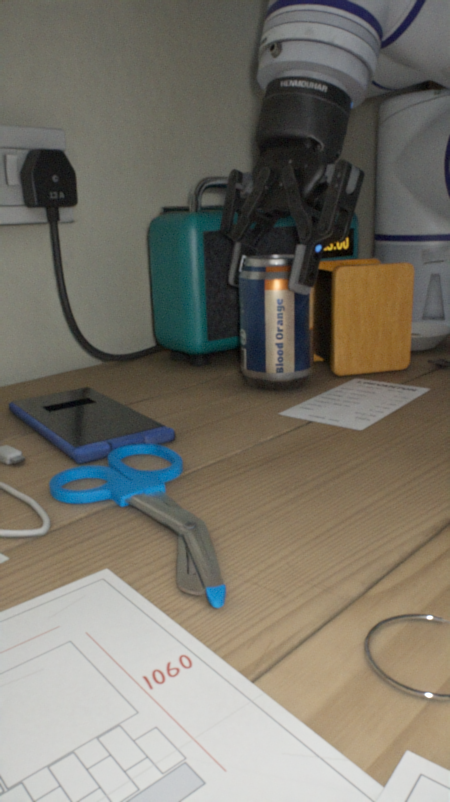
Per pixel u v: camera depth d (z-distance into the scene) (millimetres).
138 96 711
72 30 641
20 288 649
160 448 420
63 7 630
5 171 578
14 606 266
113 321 741
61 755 191
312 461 407
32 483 388
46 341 682
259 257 581
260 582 277
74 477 389
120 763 187
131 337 764
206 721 201
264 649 234
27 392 592
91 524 334
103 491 360
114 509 350
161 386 597
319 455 416
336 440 442
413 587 269
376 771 182
